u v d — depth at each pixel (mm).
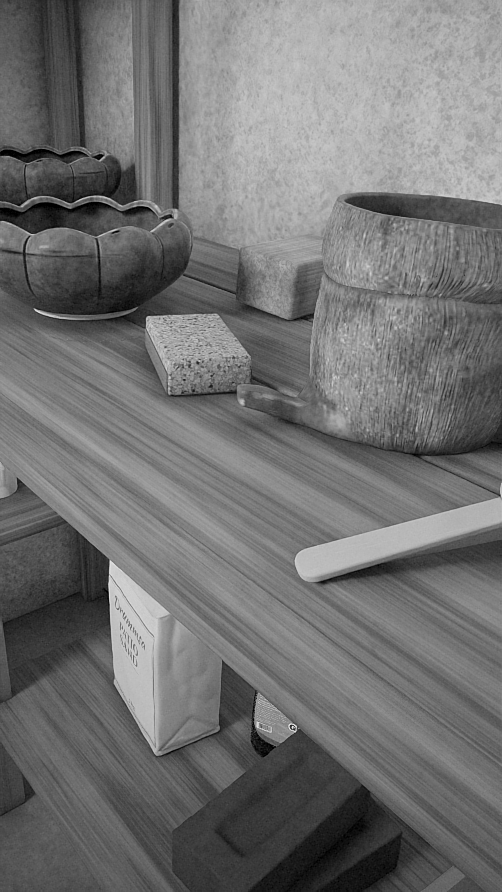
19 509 1176
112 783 971
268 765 850
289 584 382
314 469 460
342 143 850
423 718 339
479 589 359
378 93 797
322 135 870
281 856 752
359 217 445
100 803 944
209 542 430
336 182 872
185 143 1063
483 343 448
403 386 457
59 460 575
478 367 452
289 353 649
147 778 980
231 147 992
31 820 1163
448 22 716
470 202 525
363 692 366
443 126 749
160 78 1016
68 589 1643
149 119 1028
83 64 1208
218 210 1045
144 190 1078
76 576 1644
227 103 977
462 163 743
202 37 980
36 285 641
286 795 826
